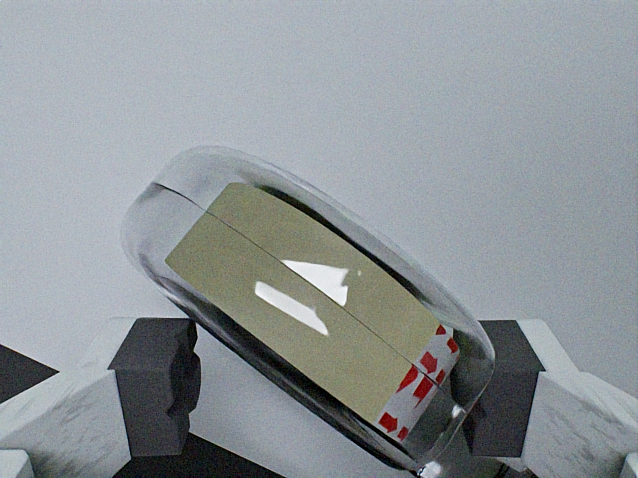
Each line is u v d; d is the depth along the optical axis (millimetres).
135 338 89
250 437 135
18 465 63
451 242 149
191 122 150
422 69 158
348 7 160
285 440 135
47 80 149
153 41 153
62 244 140
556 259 150
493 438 88
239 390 137
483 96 158
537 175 155
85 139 146
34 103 147
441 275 147
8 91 147
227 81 153
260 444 135
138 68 151
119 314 138
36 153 144
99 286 139
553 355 85
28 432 70
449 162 153
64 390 76
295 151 150
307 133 152
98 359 83
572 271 150
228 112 151
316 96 154
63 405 74
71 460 77
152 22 154
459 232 149
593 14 167
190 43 154
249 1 158
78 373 80
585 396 76
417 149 153
